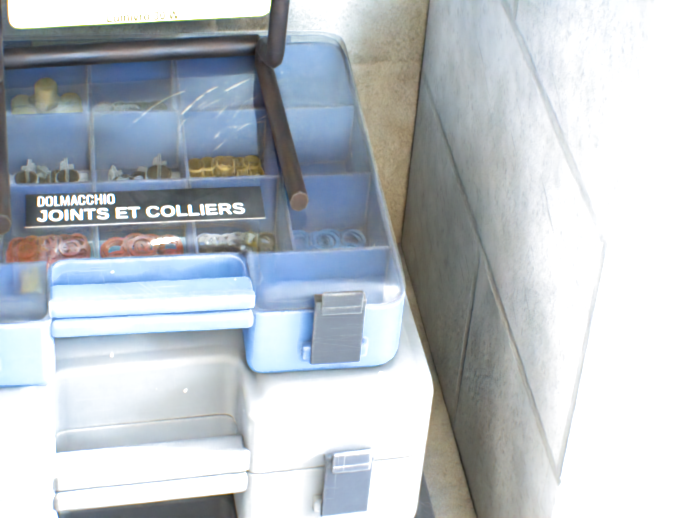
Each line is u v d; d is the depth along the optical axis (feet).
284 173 3.898
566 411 3.869
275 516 3.901
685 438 3.940
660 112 3.358
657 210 3.506
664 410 3.866
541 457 4.079
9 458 3.586
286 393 3.757
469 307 4.730
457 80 4.779
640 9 3.305
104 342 3.804
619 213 3.488
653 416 3.869
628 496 4.011
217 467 3.761
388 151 5.401
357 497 3.888
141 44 4.211
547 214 3.968
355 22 5.104
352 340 3.708
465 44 4.676
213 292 3.617
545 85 3.949
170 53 4.230
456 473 4.854
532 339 4.125
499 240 4.395
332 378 3.799
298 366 3.762
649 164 3.429
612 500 4.006
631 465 3.949
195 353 3.835
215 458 3.753
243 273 3.776
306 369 3.780
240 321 3.652
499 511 4.479
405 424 3.838
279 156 3.950
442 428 4.988
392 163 5.432
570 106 3.768
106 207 3.780
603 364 3.731
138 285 3.605
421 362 3.900
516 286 4.251
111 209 3.777
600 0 3.540
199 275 3.802
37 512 3.698
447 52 4.884
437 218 5.078
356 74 5.207
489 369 4.537
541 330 4.047
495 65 4.376
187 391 3.868
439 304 5.089
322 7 5.049
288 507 3.895
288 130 4.007
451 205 4.899
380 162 5.419
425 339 5.279
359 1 5.065
